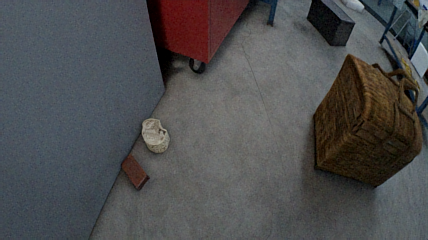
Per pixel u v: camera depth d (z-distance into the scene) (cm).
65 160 34.8
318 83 84.7
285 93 80.6
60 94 29.7
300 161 63.2
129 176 57.8
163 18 65.3
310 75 87.7
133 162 60.5
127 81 53.4
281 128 71.0
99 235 49.6
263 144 67.6
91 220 48.7
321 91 81.7
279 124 72.0
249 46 98.7
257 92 80.8
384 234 38.8
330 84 84.8
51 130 28.9
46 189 28.6
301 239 48.4
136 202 57.0
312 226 50.0
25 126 21.1
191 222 54.1
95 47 36.3
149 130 64.8
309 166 61.8
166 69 89.5
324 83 84.9
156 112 76.1
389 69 103.3
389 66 106.4
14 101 17.4
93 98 40.9
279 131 70.3
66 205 36.3
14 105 17.5
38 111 24.2
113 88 47.9
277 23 115.2
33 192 24.2
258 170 62.5
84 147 41.4
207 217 54.9
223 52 95.5
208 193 59.0
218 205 56.8
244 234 51.5
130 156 61.7
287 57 94.7
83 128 39.7
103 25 36.2
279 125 71.7
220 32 73.0
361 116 33.9
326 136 55.7
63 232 34.9
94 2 30.6
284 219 52.8
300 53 97.5
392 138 28.3
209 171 62.9
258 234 51.2
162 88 77.7
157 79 71.3
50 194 30.1
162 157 65.8
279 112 75.0
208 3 52.2
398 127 27.9
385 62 108.8
